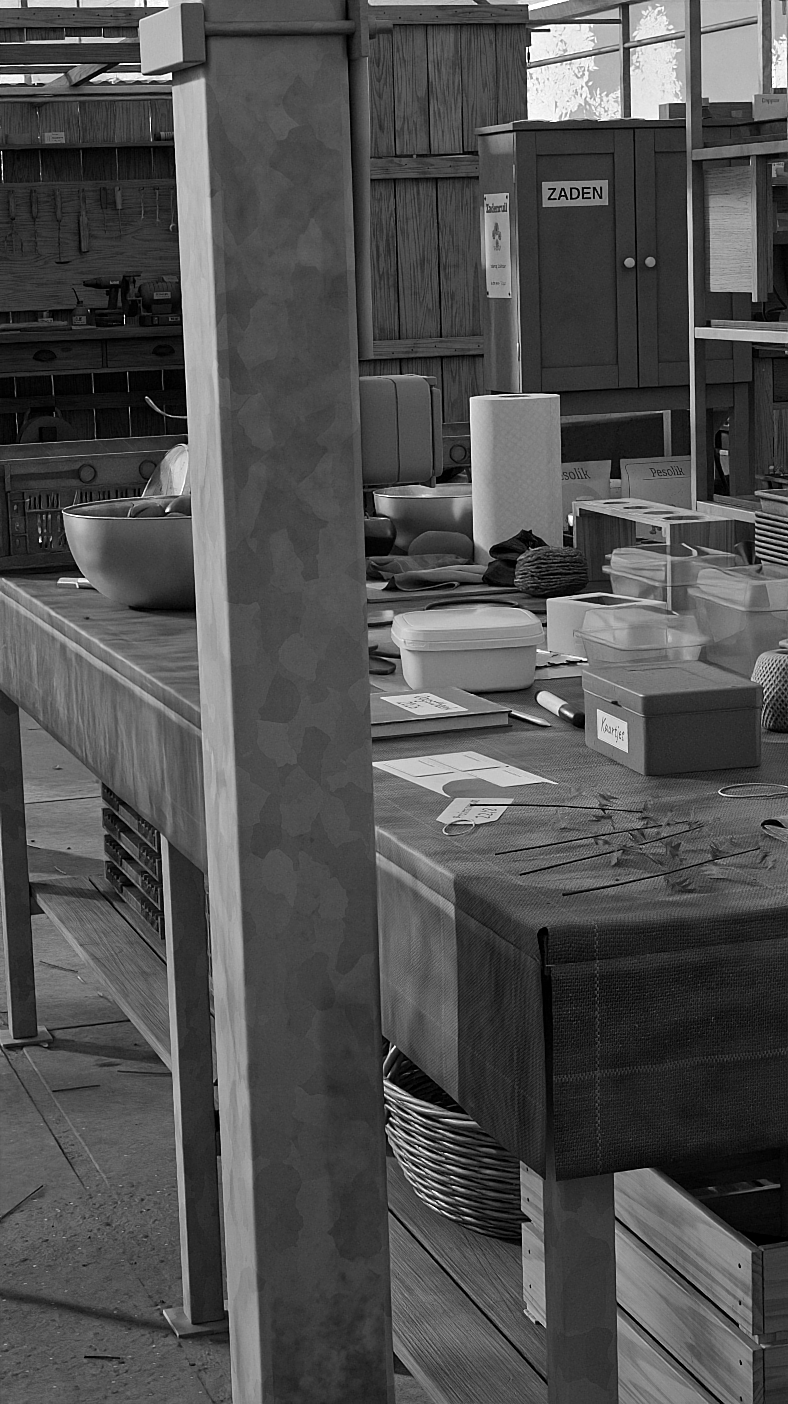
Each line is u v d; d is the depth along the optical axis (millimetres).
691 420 6551
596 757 2341
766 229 6133
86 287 12346
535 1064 1788
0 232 12190
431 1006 1994
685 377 7842
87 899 4124
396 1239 2680
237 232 1775
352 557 1834
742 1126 1821
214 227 1772
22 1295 3217
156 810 2890
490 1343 2421
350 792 1859
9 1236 3412
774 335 6074
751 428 8033
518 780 2247
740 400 7930
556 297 7693
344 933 1873
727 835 2021
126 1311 3159
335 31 1766
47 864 5477
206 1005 3046
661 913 1791
